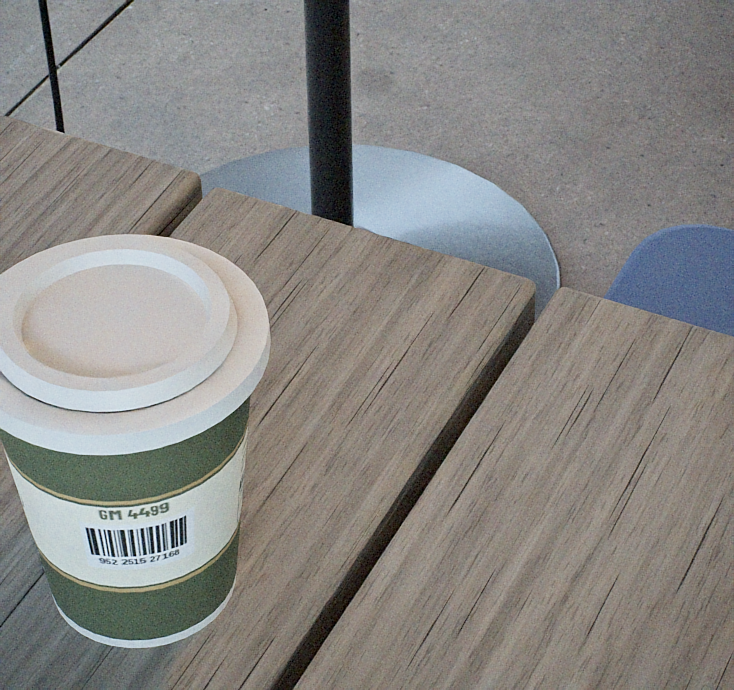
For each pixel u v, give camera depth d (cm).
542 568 67.9
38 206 82.6
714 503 70.0
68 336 60.2
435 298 78.1
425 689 64.2
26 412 58.1
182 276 62.0
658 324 76.8
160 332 60.3
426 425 73.0
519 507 69.9
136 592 63.4
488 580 67.5
